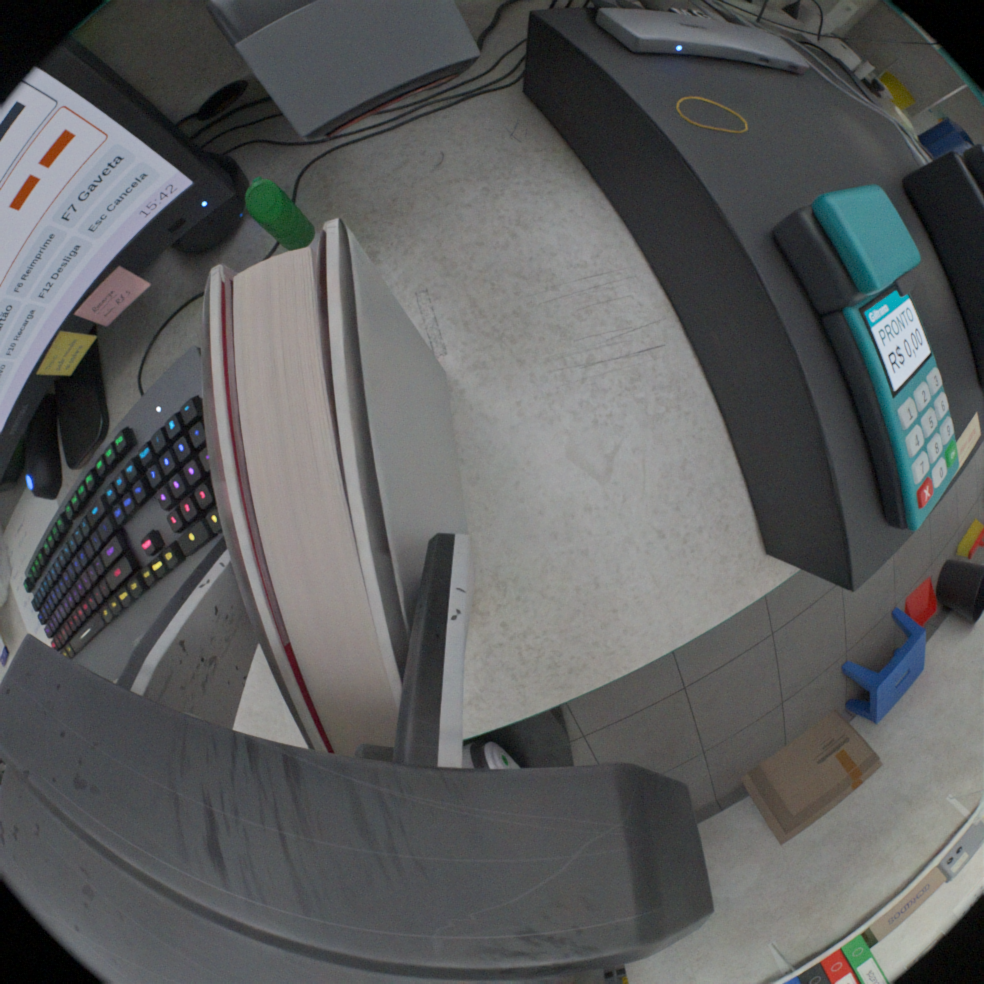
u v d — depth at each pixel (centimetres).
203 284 25.1
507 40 22.4
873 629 111.8
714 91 13.9
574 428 26.6
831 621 110.7
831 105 13.2
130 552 25.4
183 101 21.2
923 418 13.1
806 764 102.4
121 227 12.7
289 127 23.5
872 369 13.3
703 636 110.1
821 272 13.1
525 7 21.3
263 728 29.1
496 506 27.1
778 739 115.8
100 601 25.3
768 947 40.1
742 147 14.4
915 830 39.8
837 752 97.0
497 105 23.7
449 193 24.7
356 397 7.7
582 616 27.9
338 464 7.6
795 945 33.9
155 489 25.3
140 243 14.9
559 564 27.5
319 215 24.7
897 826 48.4
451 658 6.1
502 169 24.5
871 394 14.1
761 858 79.5
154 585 26.0
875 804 65.1
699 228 17.6
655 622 28.0
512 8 21.4
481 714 28.7
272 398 7.4
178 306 25.2
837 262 12.0
